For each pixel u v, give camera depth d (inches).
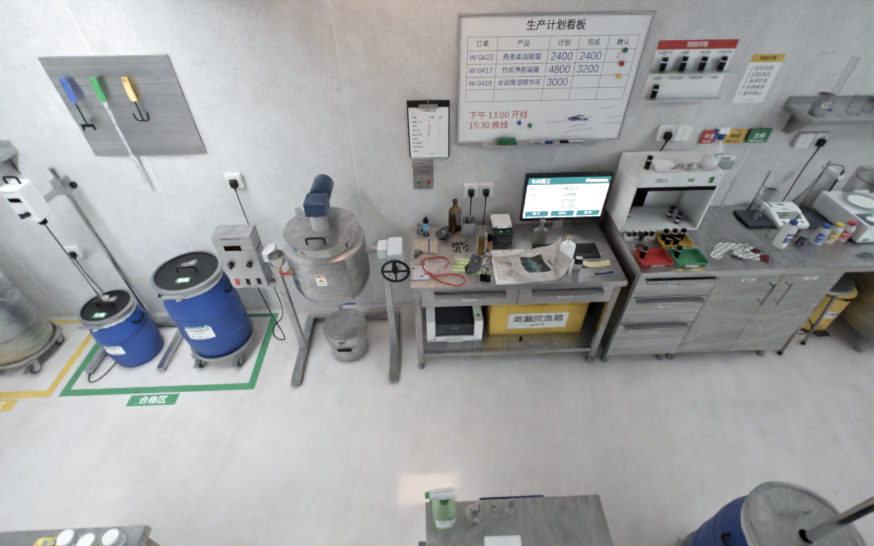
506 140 91.66
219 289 98.88
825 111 85.39
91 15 75.02
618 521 84.31
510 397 104.87
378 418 100.82
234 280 94.47
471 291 92.71
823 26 81.30
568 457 93.80
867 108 89.03
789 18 80.11
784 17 79.96
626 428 98.78
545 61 82.97
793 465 92.36
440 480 90.24
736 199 107.31
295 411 102.24
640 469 91.82
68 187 92.05
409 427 99.12
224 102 86.02
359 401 104.17
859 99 90.62
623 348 106.45
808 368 110.91
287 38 78.77
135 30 76.86
